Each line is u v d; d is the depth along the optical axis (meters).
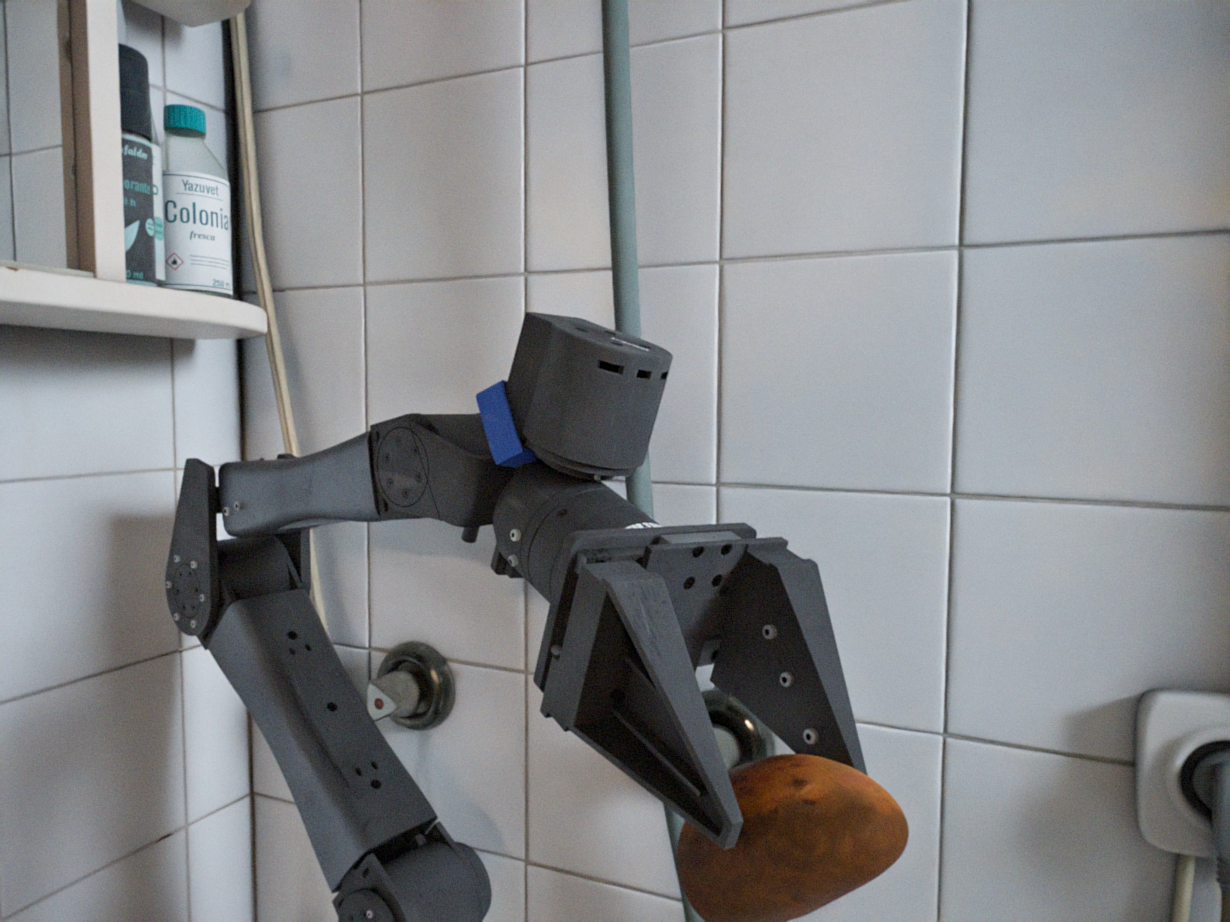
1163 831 0.500
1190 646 0.500
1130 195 0.498
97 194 0.497
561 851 0.681
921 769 0.566
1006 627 0.540
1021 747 0.542
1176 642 0.503
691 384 0.613
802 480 0.586
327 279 0.739
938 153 0.539
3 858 0.614
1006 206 0.525
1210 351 0.488
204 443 0.754
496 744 0.699
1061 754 0.533
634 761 0.328
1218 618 0.494
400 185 0.703
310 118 0.736
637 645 0.315
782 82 0.574
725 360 0.602
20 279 0.451
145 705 0.710
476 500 0.450
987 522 0.540
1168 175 0.490
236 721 0.795
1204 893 0.505
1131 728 0.515
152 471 0.711
